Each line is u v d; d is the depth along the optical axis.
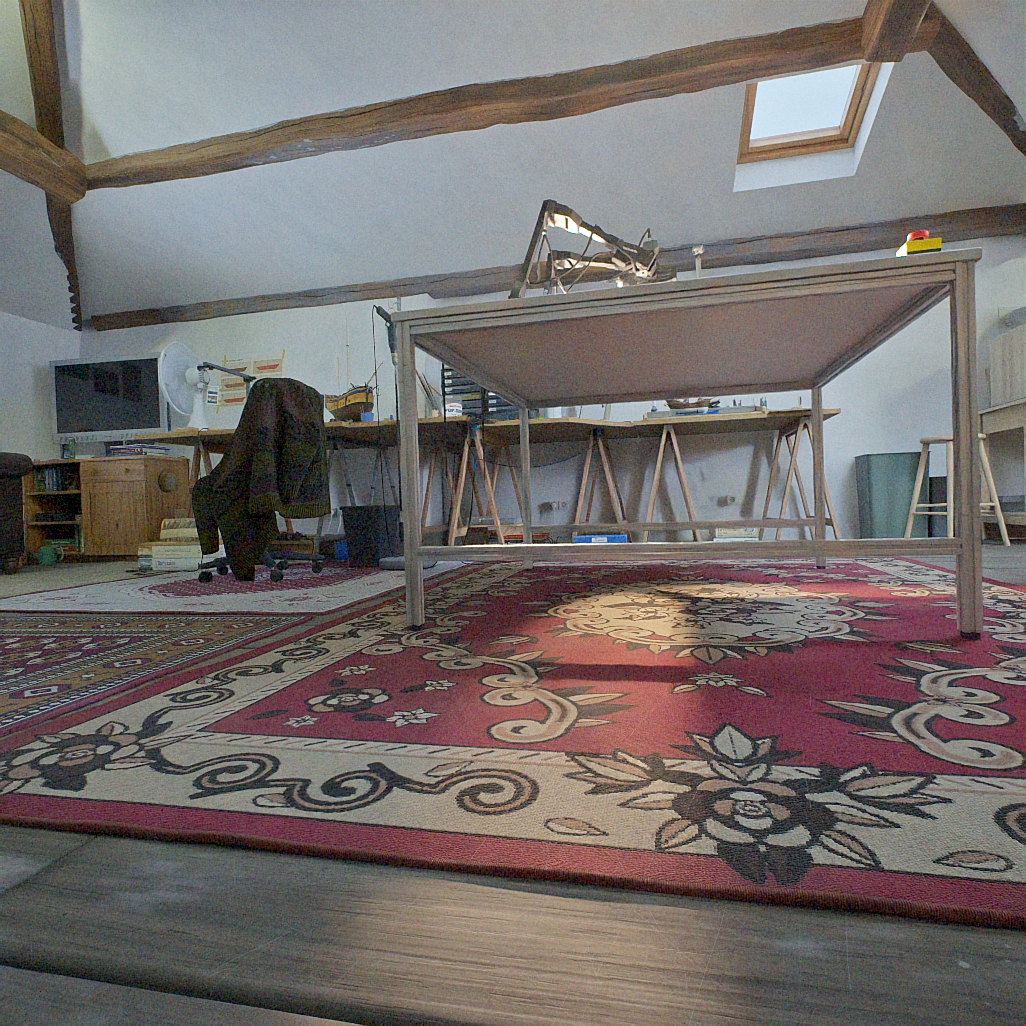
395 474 4.631
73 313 5.198
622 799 0.683
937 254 1.351
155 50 3.134
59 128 3.505
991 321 4.086
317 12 2.929
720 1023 0.396
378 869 0.579
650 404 4.584
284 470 2.910
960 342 1.353
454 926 0.496
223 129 3.523
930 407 4.176
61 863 0.606
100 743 0.905
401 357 1.648
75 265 4.724
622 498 4.644
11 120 3.363
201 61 3.172
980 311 4.099
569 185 3.836
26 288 4.692
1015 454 4.071
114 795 0.734
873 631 1.464
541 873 0.552
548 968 0.448
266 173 3.822
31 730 0.962
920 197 3.837
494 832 0.624
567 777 0.742
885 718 0.900
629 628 1.594
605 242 2.024
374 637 1.582
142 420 4.799
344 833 0.629
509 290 4.803
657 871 0.549
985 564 2.740
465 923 0.500
